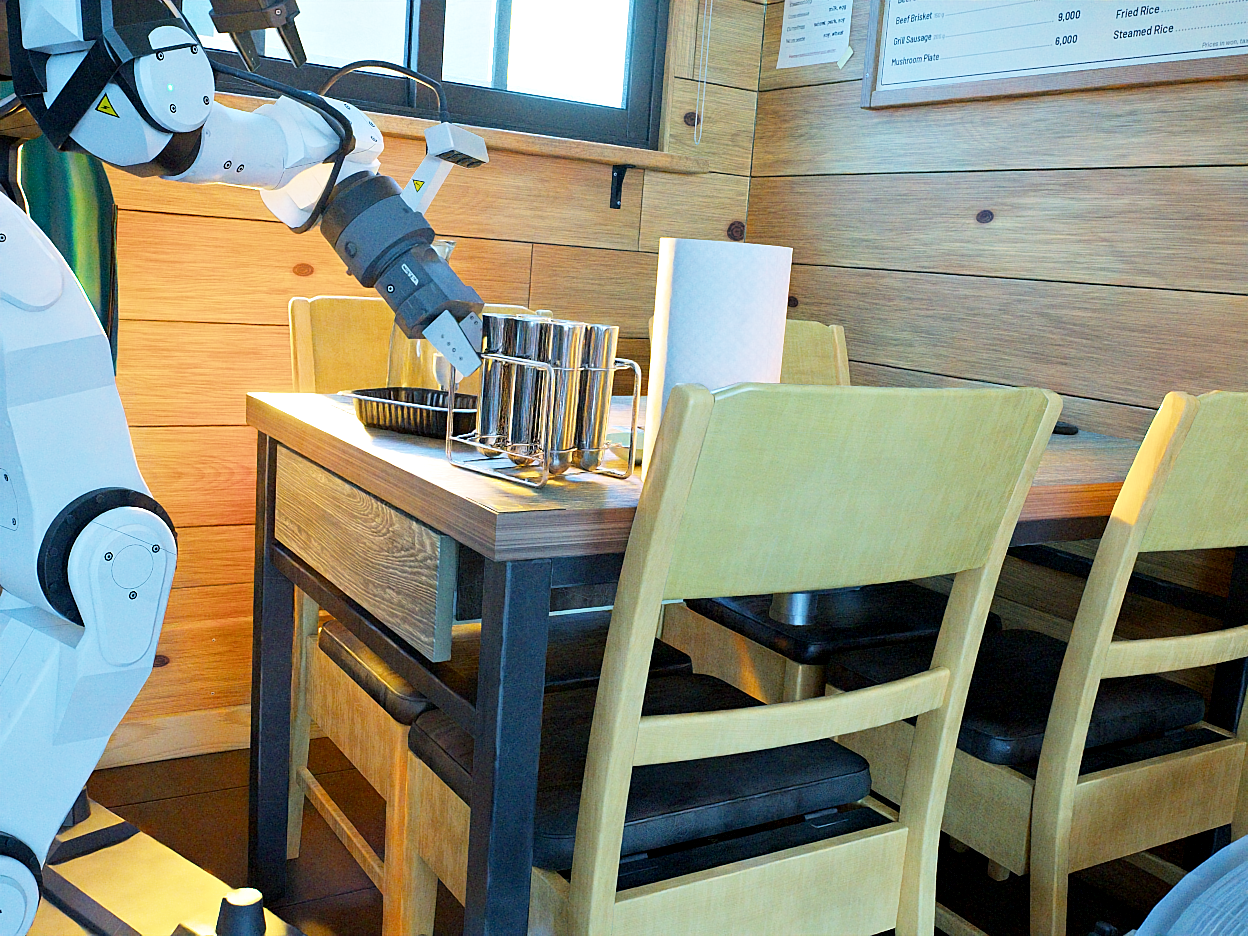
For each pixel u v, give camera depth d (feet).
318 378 5.640
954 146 6.992
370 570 4.014
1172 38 5.756
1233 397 3.973
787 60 8.203
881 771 5.189
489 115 7.557
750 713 3.382
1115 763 4.785
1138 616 6.055
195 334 6.764
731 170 8.498
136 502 3.925
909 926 4.071
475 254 7.579
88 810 4.787
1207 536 4.249
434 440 4.286
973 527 3.580
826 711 3.517
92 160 6.217
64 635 3.912
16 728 3.768
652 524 2.999
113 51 2.822
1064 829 4.401
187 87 3.003
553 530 3.262
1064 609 6.432
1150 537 4.161
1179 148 5.796
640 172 8.108
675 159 7.964
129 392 6.632
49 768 3.879
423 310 3.588
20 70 2.946
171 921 4.228
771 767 4.131
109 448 3.868
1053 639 5.933
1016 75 6.544
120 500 3.878
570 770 3.983
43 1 2.814
